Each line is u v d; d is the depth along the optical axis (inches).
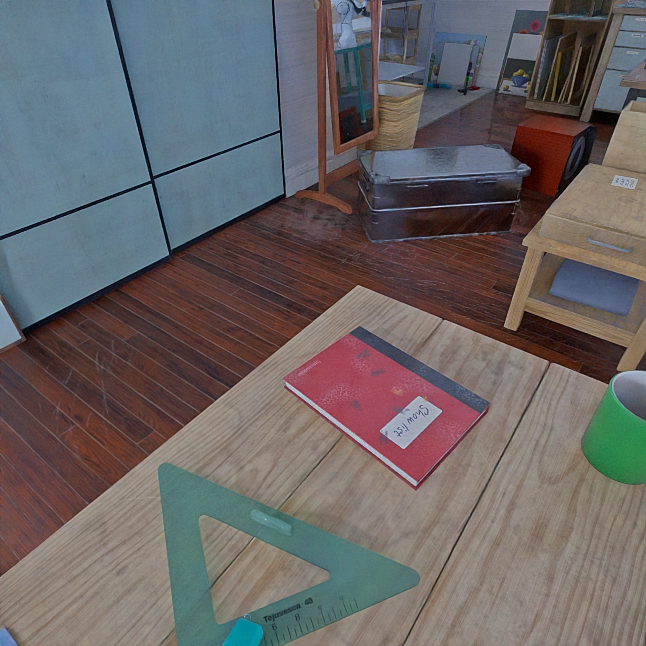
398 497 18.67
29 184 64.25
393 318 27.83
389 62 213.14
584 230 60.27
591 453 19.53
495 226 96.95
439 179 87.93
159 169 81.30
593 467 19.74
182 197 87.55
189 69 78.72
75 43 62.30
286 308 77.69
